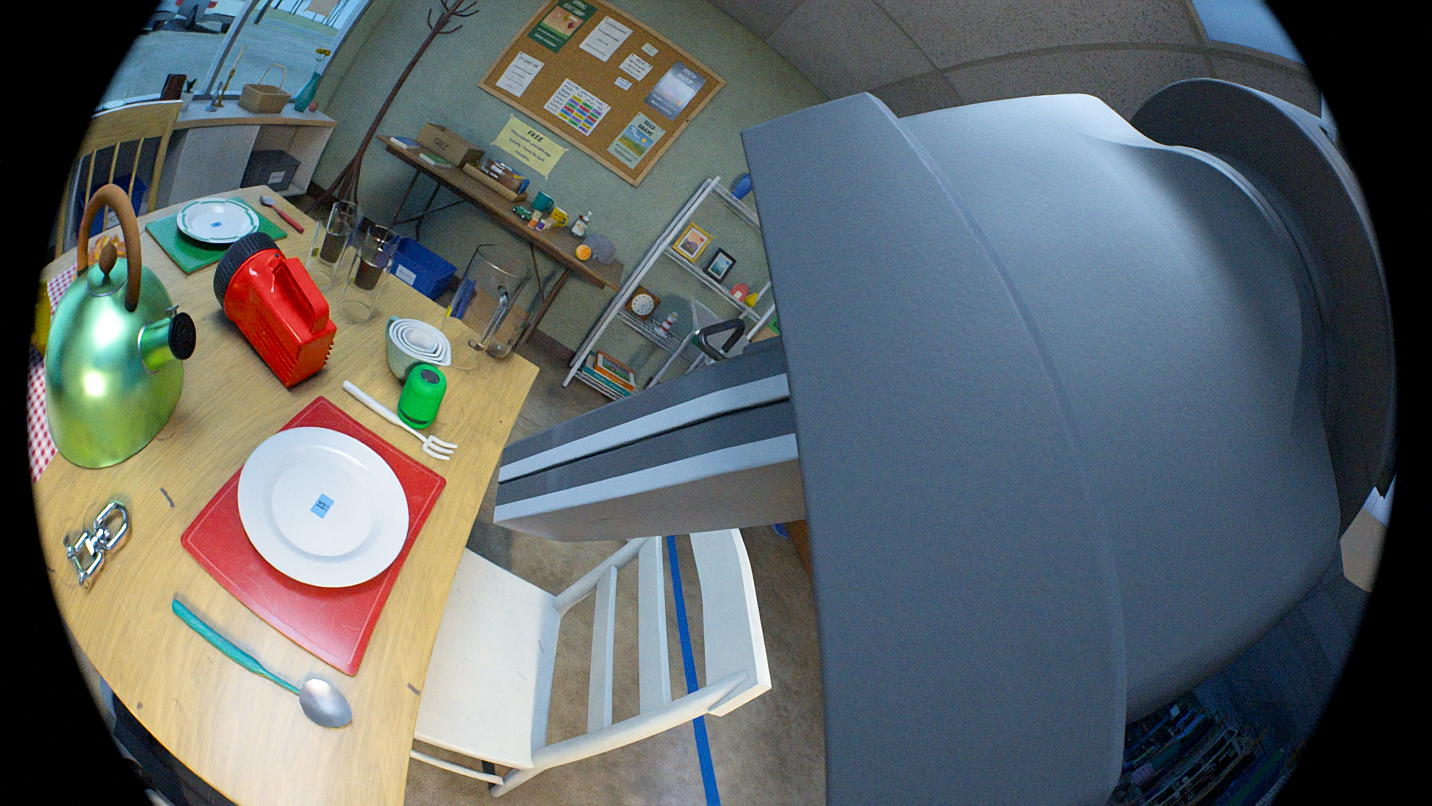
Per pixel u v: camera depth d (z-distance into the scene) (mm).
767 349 54
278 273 316
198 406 217
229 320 305
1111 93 618
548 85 1873
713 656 442
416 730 386
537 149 2064
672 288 2631
